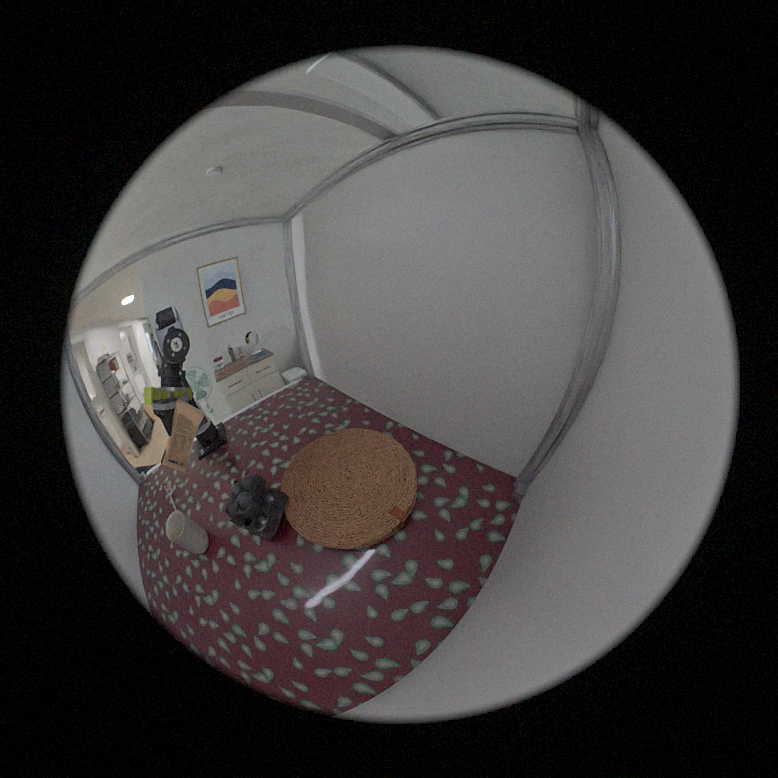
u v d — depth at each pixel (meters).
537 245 0.182
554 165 0.082
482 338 0.314
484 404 0.368
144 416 1.196
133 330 1.207
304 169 0.648
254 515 0.252
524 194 0.146
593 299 0.160
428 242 0.286
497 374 0.324
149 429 1.248
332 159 0.616
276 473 0.407
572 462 0.177
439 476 0.416
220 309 1.227
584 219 0.110
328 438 0.489
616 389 0.117
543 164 0.092
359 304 0.468
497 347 0.303
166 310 0.168
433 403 0.458
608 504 0.069
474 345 0.330
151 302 0.556
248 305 1.474
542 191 0.126
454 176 0.186
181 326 0.202
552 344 0.236
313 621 0.125
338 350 0.626
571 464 0.178
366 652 0.084
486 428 0.388
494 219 0.199
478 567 0.223
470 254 0.255
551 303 0.211
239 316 1.432
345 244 0.400
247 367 1.375
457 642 0.080
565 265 0.170
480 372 0.345
